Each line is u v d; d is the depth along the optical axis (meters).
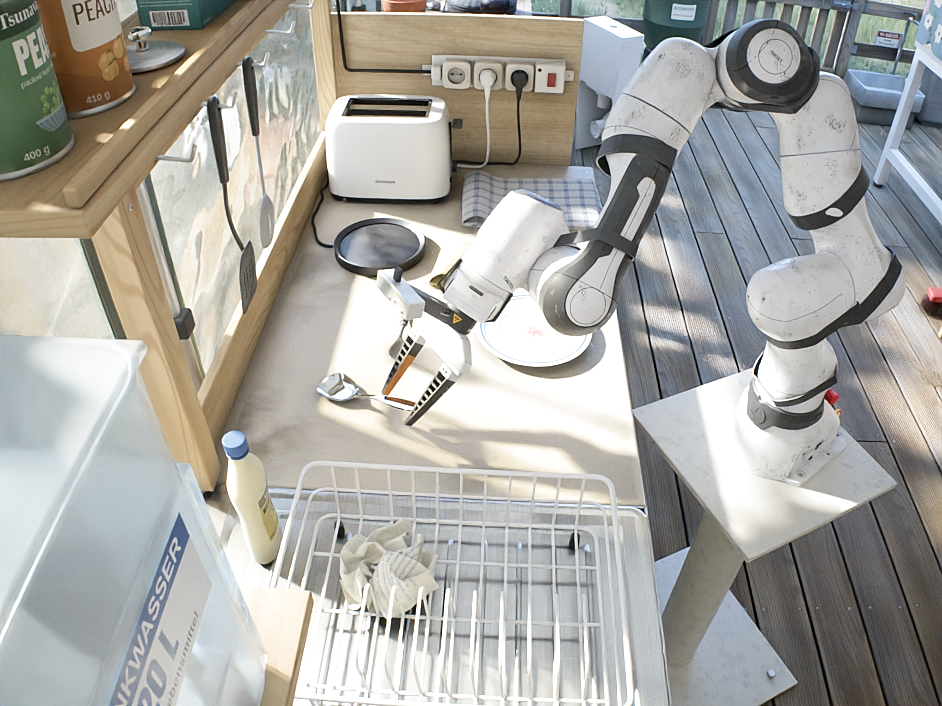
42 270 3.682
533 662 0.835
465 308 0.941
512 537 0.967
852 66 6.452
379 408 1.135
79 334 3.260
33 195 0.398
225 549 0.940
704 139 3.850
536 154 1.738
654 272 2.895
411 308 0.918
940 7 2.827
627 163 0.917
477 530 0.974
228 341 1.109
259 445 1.072
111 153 0.411
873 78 4.245
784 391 1.070
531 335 1.264
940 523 1.984
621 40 3.096
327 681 0.811
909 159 3.814
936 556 1.902
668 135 0.930
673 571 1.868
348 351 1.232
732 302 2.761
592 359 1.228
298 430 1.097
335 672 0.795
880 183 3.511
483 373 1.198
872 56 4.223
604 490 1.023
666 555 1.921
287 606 0.604
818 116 0.902
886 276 0.958
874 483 1.159
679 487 2.095
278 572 0.777
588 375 1.199
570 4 4.153
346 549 0.888
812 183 0.925
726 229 3.159
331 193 1.600
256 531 0.877
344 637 0.853
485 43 1.564
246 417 1.114
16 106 0.390
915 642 1.703
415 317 0.930
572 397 1.160
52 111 0.415
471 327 1.023
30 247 3.895
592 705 0.795
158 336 0.802
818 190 0.923
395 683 0.787
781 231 3.163
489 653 0.843
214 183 4.382
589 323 0.935
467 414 1.129
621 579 0.778
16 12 0.367
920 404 2.357
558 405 1.146
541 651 0.845
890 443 2.224
